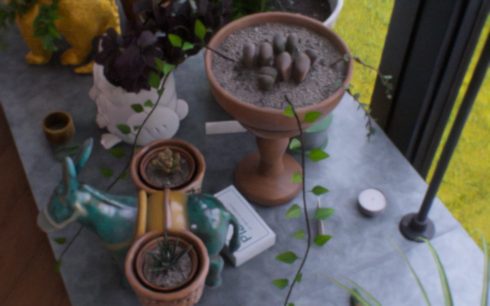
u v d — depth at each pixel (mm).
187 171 782
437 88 910
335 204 894
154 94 874
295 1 948
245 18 795
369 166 936
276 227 869
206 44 828
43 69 1056
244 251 819
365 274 826
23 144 955
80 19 996
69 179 648
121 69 786
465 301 804
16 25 1124
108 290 808
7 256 1843
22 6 975
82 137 965
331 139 968
